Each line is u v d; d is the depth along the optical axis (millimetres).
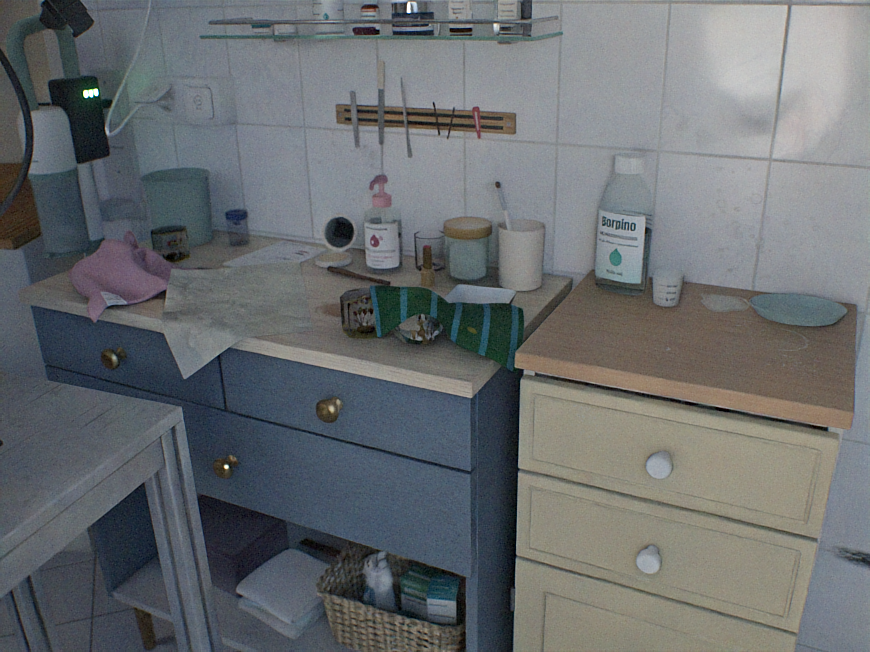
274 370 1121
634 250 1124
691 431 928
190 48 1462
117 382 1295
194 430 1244
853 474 1207
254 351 1107
